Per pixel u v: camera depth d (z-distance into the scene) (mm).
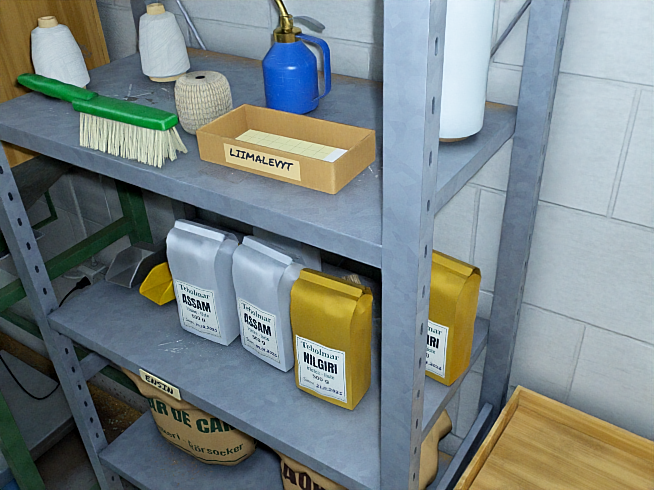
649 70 811
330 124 801
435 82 535
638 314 986
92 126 847
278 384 1032
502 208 1028
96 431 1401
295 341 961
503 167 991
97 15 1292
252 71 1090
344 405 980
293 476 1164
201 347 1112
